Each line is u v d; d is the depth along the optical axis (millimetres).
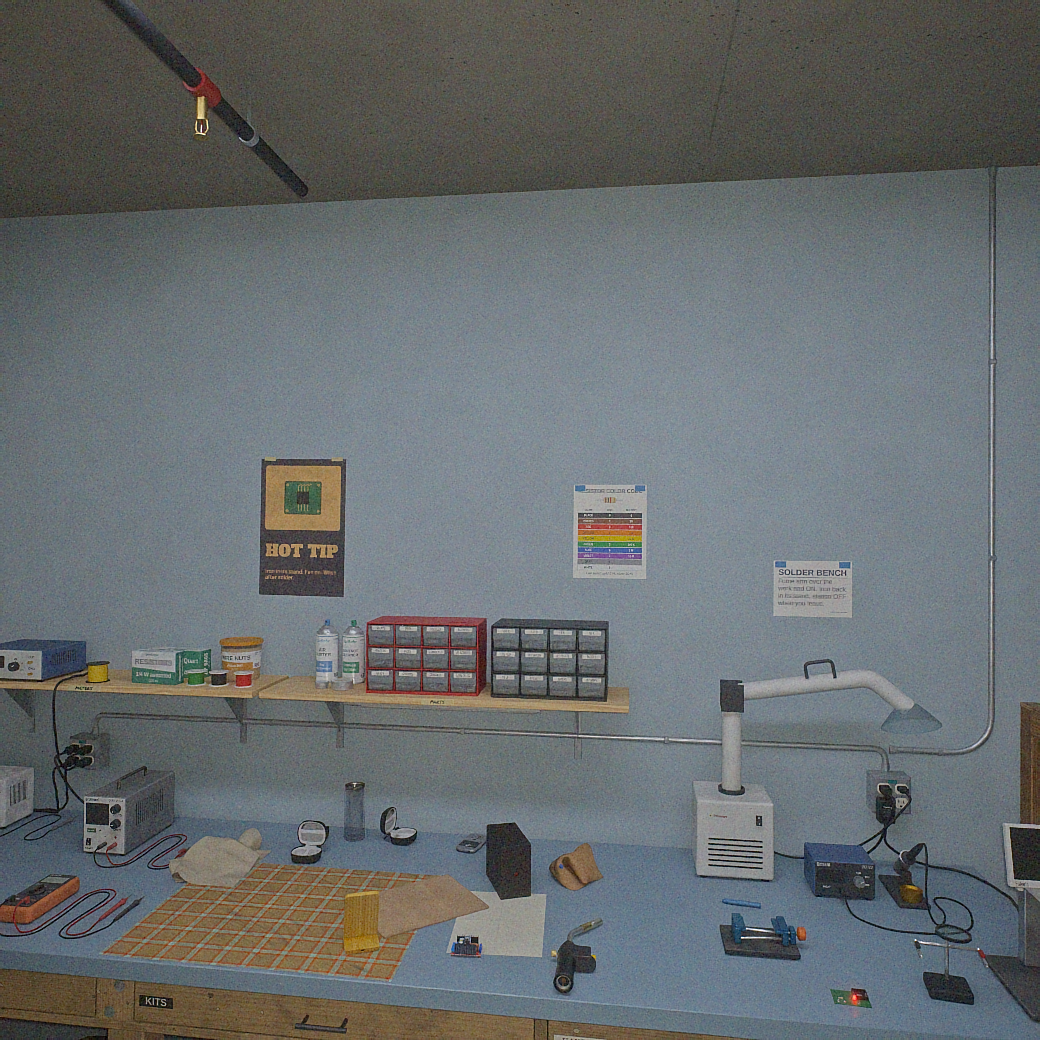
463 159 2221
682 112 1960
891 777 2214
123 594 2604
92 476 2623
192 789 2564
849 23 1608
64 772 2455
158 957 1728
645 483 2374
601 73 1793
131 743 2595
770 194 2332
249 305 2553
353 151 2178
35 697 2644
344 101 1920
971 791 2240
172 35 1664
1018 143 2105
